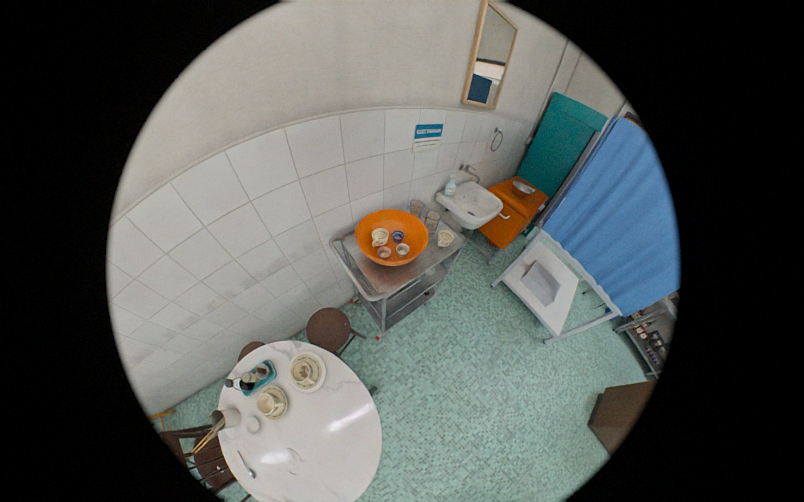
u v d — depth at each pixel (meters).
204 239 0.450
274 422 0.475
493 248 2.069
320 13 0.195
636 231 0.469
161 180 0.243
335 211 0.800
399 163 0.815
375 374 1.252
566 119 1.021
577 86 0.930
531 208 1.309
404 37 0.344
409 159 0.831
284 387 0.562
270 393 0.498
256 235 0.606
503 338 1.440
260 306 0.881
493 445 0.919
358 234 0.805
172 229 0.339
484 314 1.574
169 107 0.155
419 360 1.330
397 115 0.601
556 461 0.732
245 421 0.437
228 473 0.417
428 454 0.912
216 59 0.157
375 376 1.244
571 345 1.363
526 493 0.618
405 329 1.472
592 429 0.802
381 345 1.386
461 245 0.911
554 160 1.371
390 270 0.823
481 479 0.762
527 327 1.499
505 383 1.209
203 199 0.374
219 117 0.266
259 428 0.435
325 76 0.357
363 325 1.471
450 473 0.815
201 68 0.149
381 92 0.492
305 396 0.555
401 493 0.728
